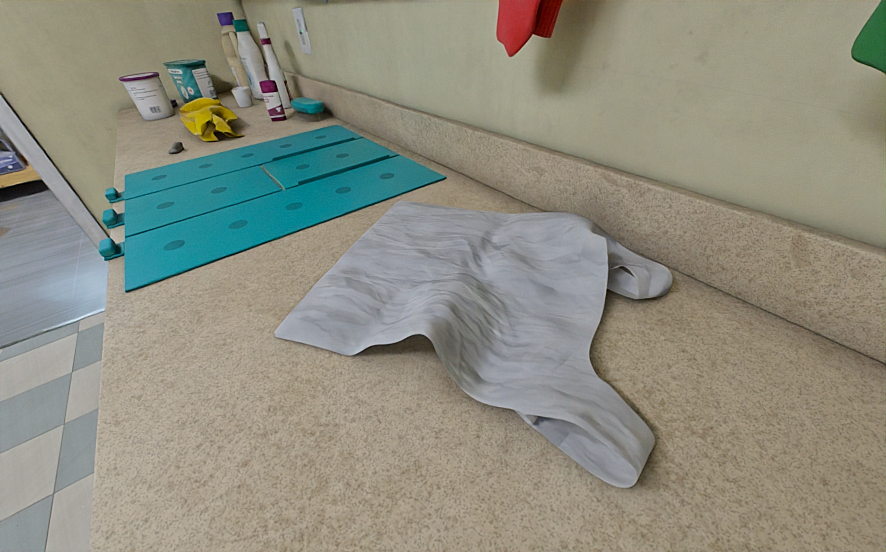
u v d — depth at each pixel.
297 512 0.261
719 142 0.372
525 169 0.581
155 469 0.293
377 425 0.310
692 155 0.397
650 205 0.438
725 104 0.355
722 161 0.376
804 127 0.317
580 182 0.506
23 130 1.378
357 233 0.570
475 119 0.657
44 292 2.060
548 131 0.538
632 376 0.331
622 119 0.443
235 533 0.253
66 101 1.417
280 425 0.316
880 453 0.266
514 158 0.591
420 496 0.264
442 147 0.744
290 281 0.482
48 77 1.360
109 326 0.435
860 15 0.269
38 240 2.573
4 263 2.349
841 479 0.254
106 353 0.399
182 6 1.474
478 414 0.312
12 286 2.130
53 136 1.443
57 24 1.311
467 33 0.590
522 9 0.397
